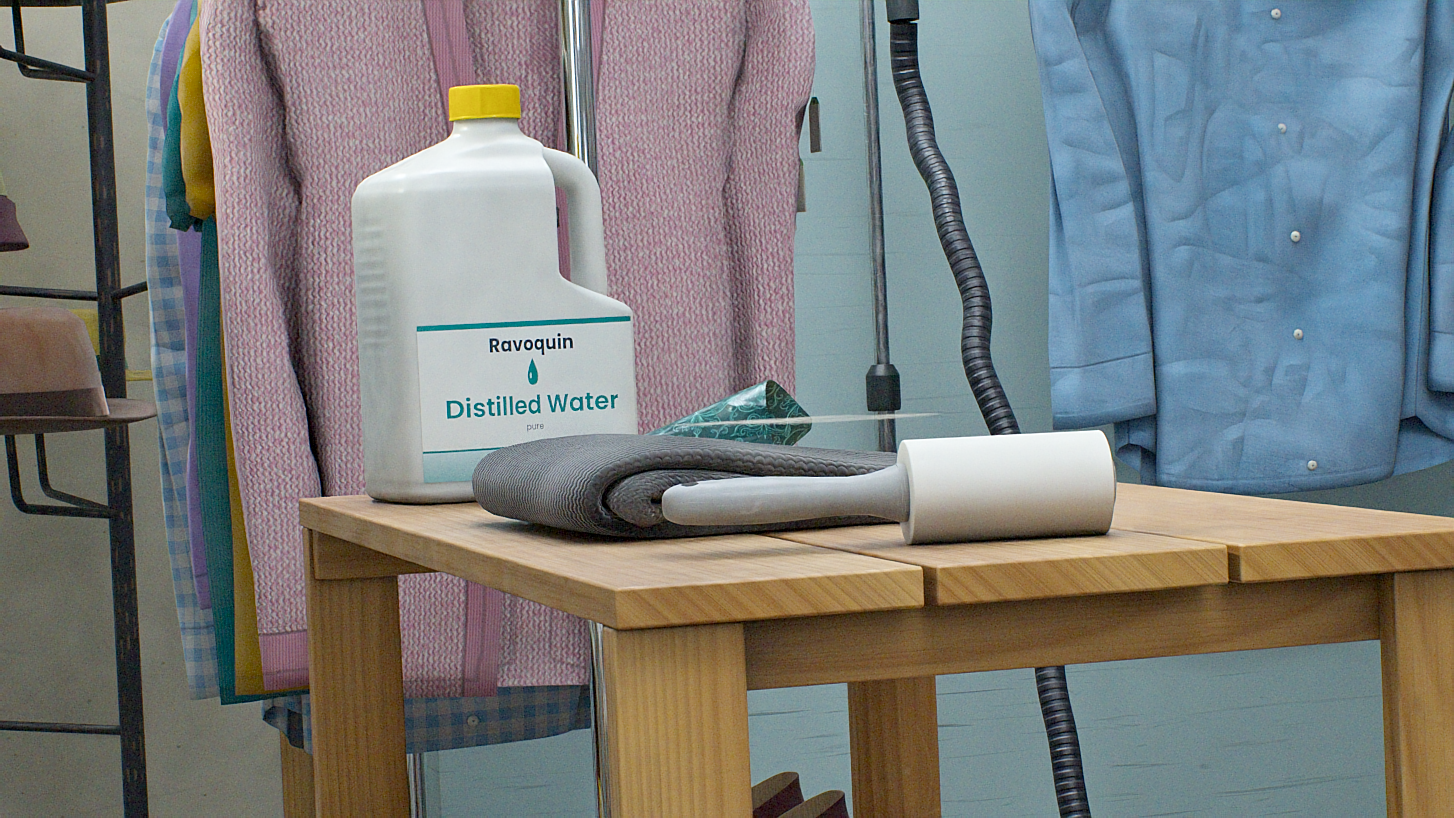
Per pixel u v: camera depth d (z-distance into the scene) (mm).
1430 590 1623
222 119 2535
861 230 3351
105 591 3840
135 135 3838
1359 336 3278
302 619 2559
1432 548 1614
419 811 3143
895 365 3365
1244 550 1586
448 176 2170
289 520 2552
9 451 3243
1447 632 1627
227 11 2538
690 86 2637
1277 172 3249
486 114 2216
